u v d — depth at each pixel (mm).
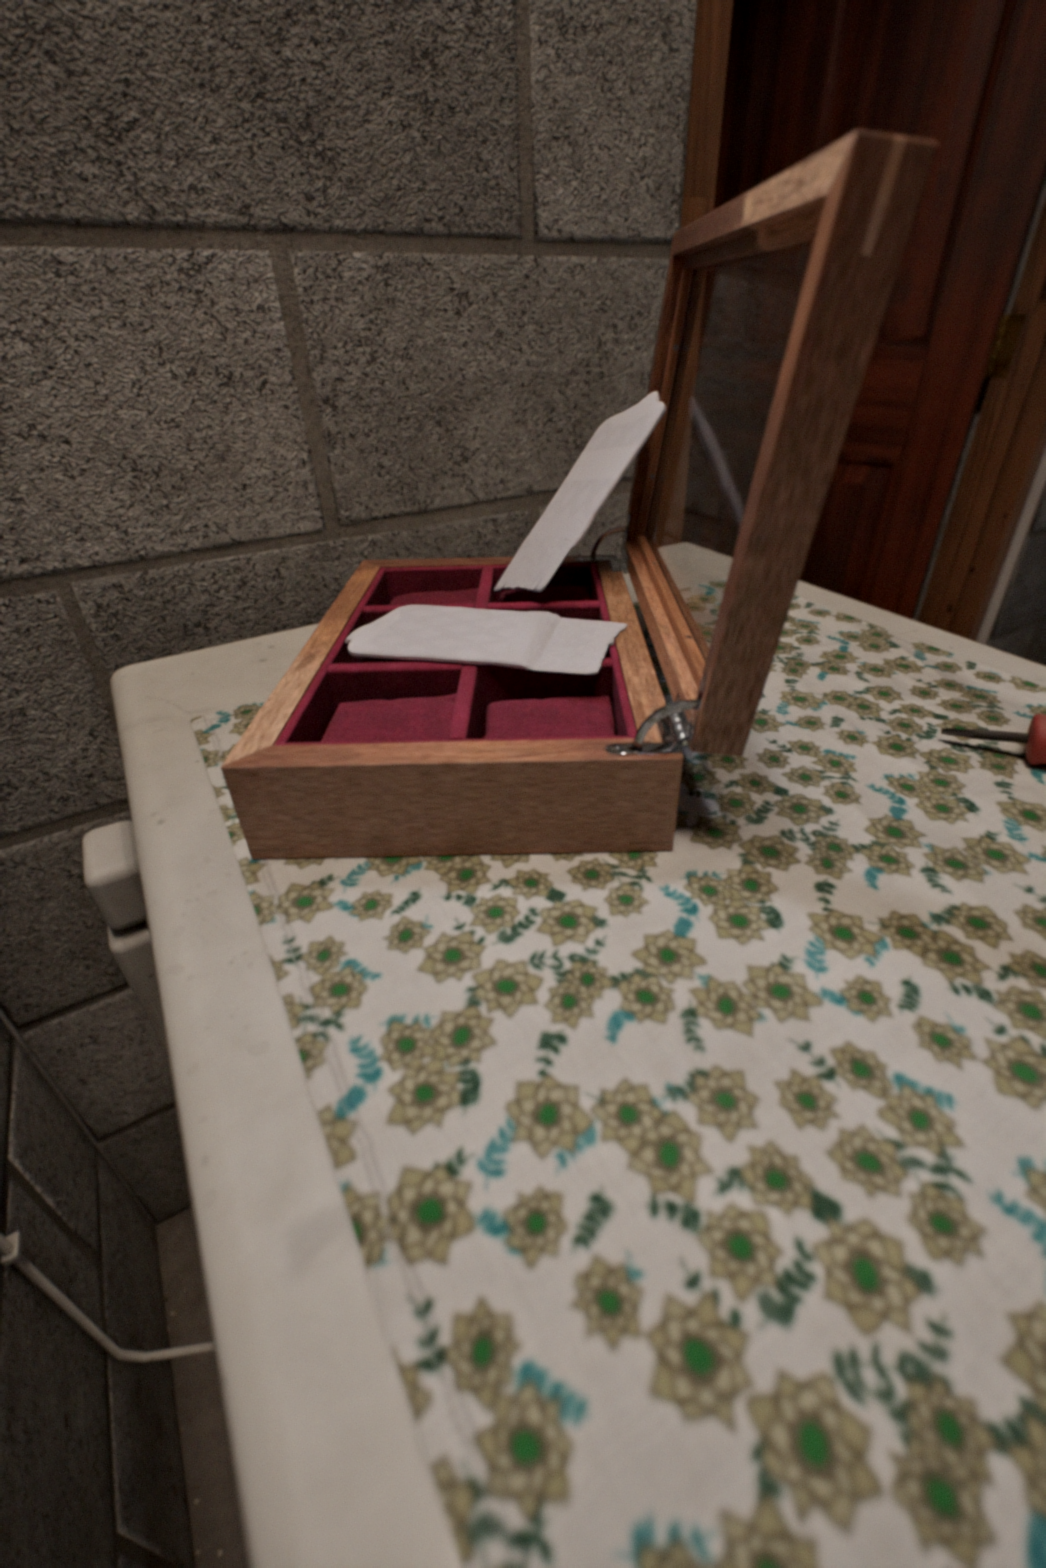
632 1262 190
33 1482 480
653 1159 213
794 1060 240
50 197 449
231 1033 254
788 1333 176
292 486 607
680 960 277
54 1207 663
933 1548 145
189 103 463
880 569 1513
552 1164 212
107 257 477
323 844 328
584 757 304
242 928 298
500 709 374
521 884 316
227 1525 718
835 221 198
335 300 560
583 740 316
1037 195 1123
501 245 607
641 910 301
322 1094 233
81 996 730
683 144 647
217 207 495
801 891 308
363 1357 175
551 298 650
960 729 400
